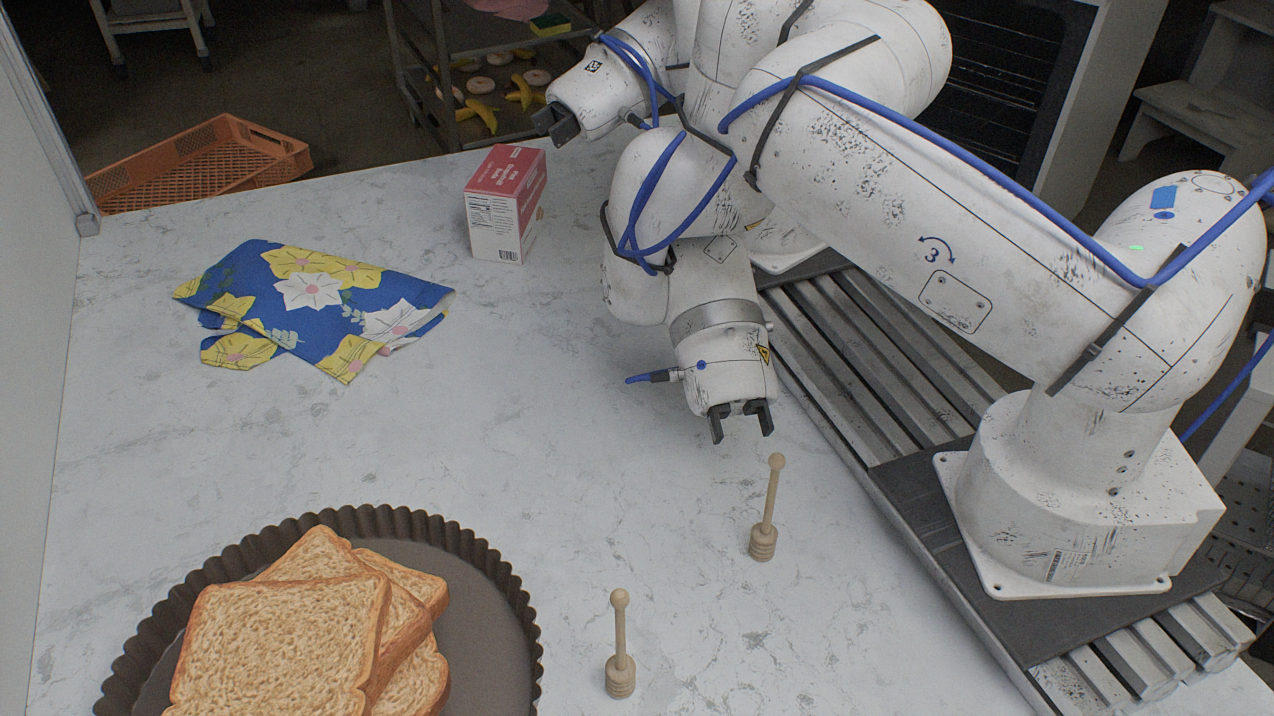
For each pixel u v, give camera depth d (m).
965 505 0.620
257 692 0.483
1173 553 0.568
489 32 2.548
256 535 0.638
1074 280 0.390
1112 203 2.774
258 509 0.695
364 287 0.881
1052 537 0.562
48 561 0.656
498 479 0.721
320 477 0.720
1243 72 2.909
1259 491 1.900
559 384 0.806
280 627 0.512
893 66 0.473
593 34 0.725
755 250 0.873
